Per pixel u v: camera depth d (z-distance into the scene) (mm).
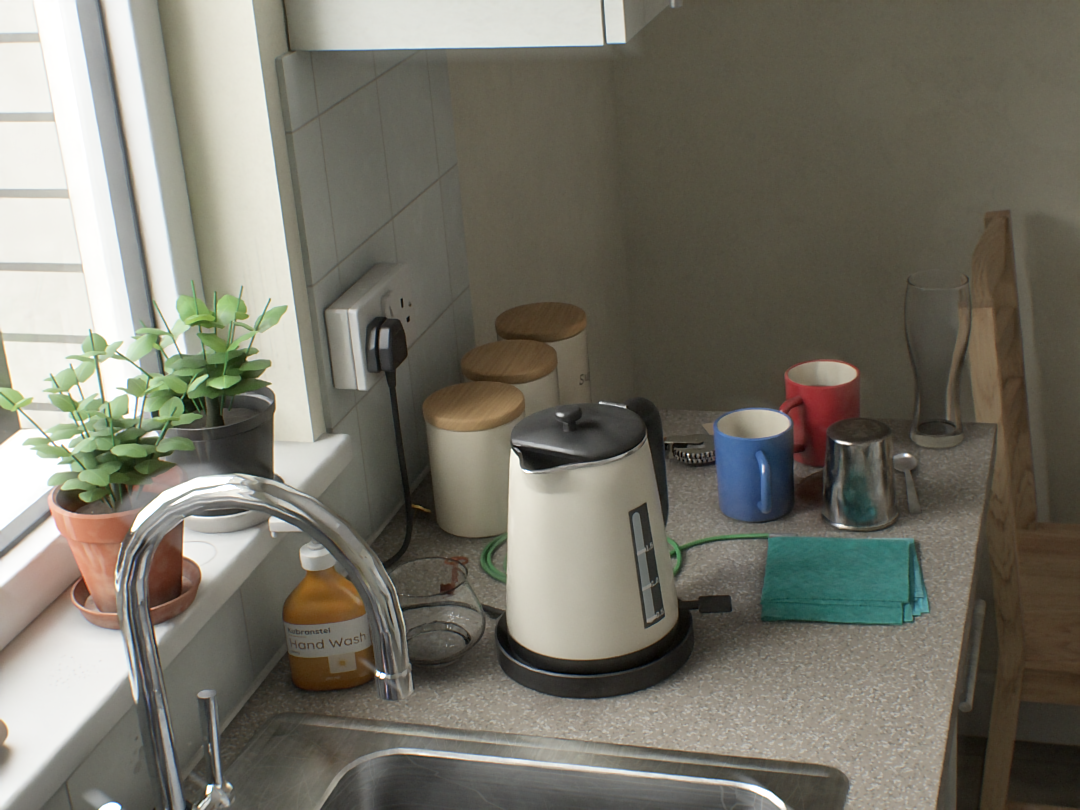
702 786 1447
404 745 1524
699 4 2699
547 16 1586
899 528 1820
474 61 2162
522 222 2367
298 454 1736
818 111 2712
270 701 1611
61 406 1388
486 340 2247
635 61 2762
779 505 1852
